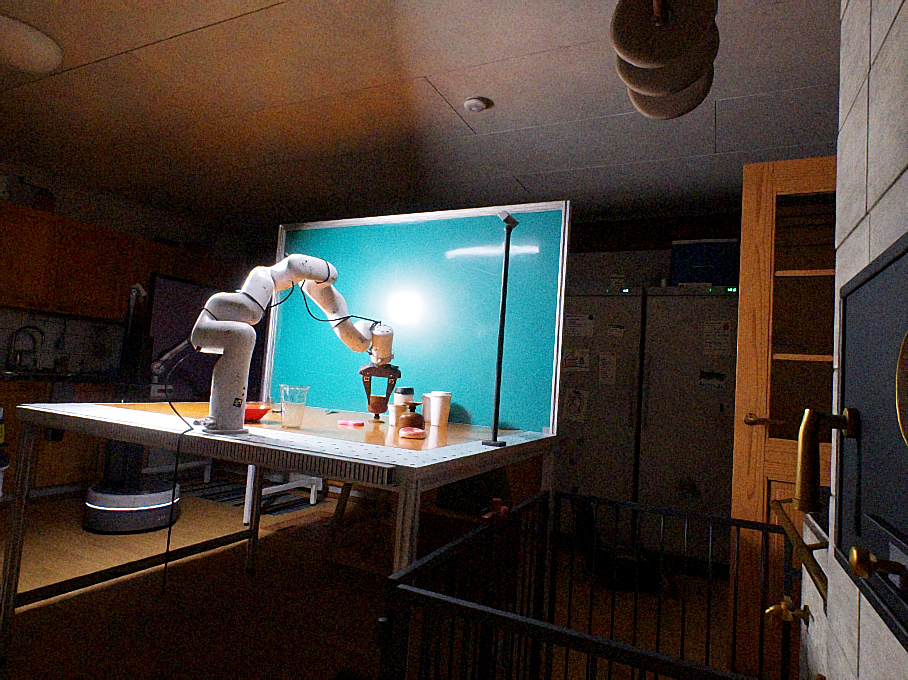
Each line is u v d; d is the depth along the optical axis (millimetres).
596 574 3115
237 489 4557
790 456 2094
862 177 560
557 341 2182
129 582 2548
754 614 2096
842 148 657
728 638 2126
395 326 2568
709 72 1466
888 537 338
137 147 3555
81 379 3908
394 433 1775
